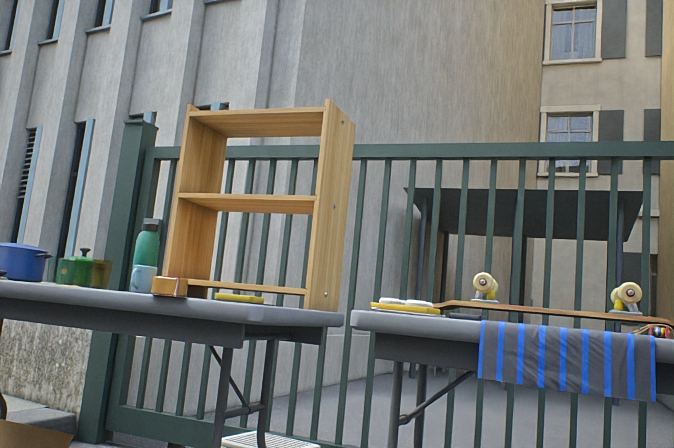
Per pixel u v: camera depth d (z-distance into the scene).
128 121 3.154
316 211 1.724
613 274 2.270
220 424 1.507
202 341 1.418
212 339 1.409
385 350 1.352
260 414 1.730
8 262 2.145
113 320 1.517
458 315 1.487
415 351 1.328
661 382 1.154
